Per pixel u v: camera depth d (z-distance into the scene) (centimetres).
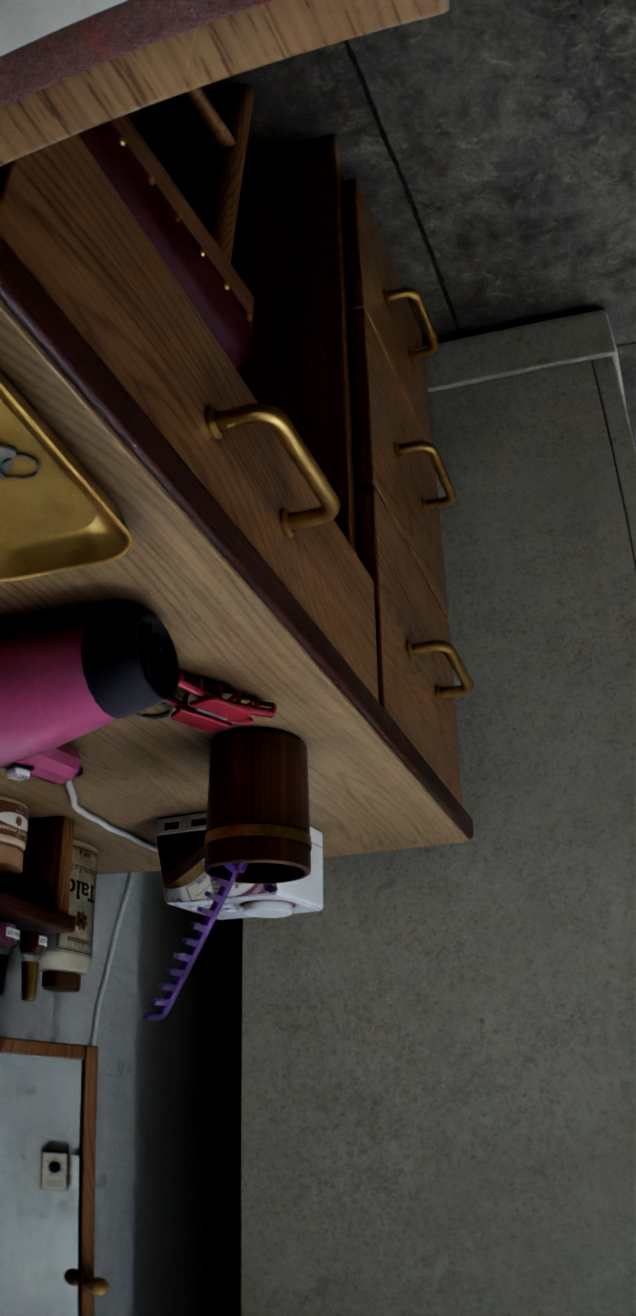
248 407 47.8
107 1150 99.7
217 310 73.4
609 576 109.4
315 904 85.9
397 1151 90.6
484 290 125.3
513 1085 89.7
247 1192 93.6
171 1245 106.9
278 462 57.9
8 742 50.2
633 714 101.7
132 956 114.0
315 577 61.1
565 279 122.8
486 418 124.9
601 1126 84.9
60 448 37.0
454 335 133.5
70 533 43.9
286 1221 90.9
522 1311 79.0
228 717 58.9
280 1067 98.7
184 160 105.8
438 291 125.8
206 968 131.6
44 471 39.6
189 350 47.5
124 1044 108.1
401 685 78.1
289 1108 96.3
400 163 106.5
